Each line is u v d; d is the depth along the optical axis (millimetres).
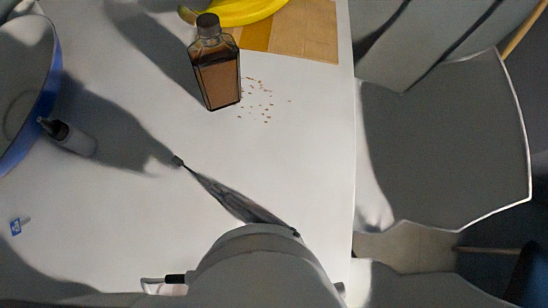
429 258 976
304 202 283
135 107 303
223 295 67
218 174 285
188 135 297
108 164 276
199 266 107
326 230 274
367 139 640
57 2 365
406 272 951
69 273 229
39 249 231
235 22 333
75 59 321
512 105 315
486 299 266
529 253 532
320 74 341
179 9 279
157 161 283
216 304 62
